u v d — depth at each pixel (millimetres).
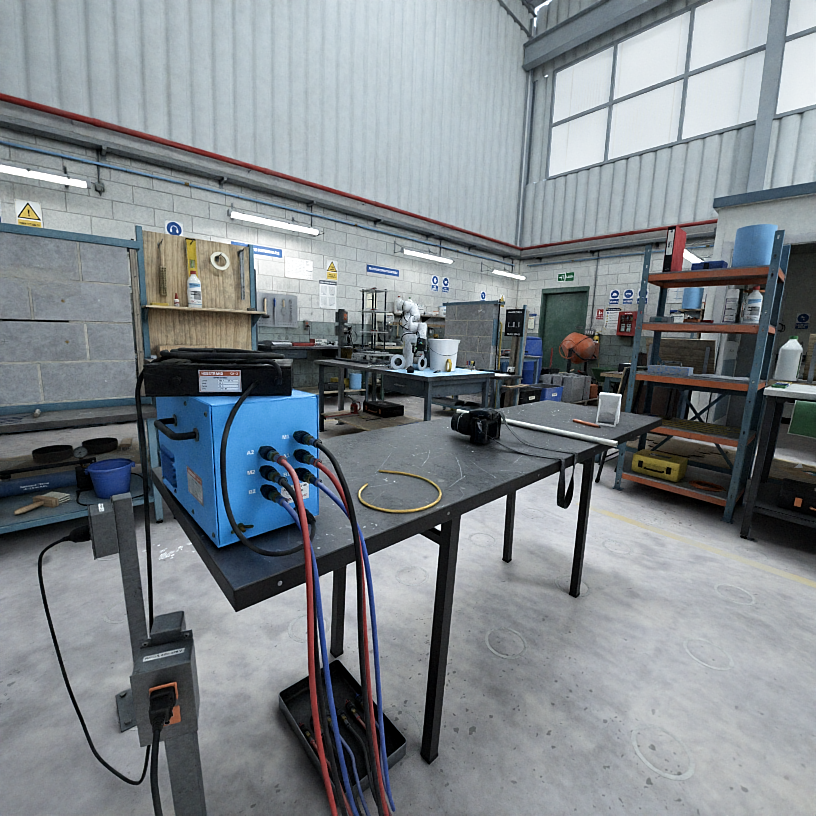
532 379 6275
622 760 964
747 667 1257
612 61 7333
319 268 5864
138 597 1008
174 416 655
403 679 1190
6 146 3526
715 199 3980
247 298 2634
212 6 4483
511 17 7813
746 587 1691
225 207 4879
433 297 7508
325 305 6020
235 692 1119
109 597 1487
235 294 2579
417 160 6817
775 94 5502
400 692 1145
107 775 880
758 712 1095
